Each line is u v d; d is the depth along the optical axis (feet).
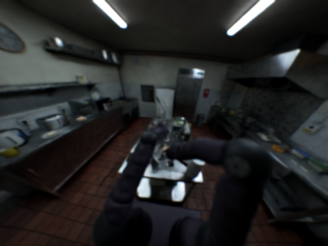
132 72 9.096
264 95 5.586
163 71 8.845
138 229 0.935
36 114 3.400
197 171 1.991
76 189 3.752
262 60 3.431
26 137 2.825
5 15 2.411
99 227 0.711
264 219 3.182
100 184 4.117
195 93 7.388
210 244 0.629
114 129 7.080
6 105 2.585
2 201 2.931
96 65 6.239
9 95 2.621
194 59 8.032
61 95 4.313
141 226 0.999
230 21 3.131
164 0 2.529
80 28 4.160
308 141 3.256
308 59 2.244
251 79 6.358
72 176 4.254
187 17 3.262
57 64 3.912
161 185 3.854
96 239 0.661
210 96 9.869
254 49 5.121
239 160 0.461
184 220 1.157
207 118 11.318
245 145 0.482
